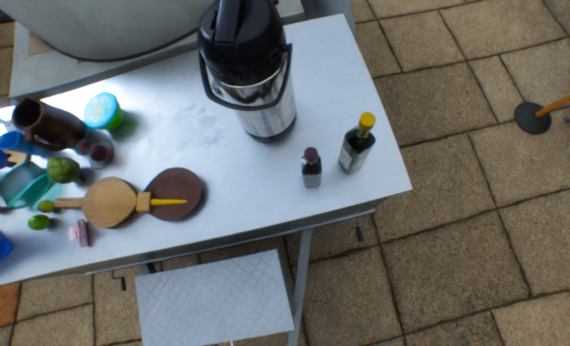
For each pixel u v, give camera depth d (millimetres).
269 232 1074
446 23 2057
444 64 1949
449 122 1817
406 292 1549
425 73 1938
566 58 1879
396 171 745
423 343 1458
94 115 796
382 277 1587
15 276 753
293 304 1115
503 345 1419
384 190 734
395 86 1925
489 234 1589
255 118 644
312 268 1638
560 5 2011
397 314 1521
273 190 760
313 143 787
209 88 566
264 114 630
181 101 867
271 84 533
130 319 1630
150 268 1271
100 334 1617
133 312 1641
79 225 751
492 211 1627
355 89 824
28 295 1729
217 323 940
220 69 469
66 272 983
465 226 1619
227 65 451
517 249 1548
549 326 1423
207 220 752
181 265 1705
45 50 1004
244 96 546
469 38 1999
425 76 1931
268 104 549
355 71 842
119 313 1645
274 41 450
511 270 1518
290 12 937
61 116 754
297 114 816
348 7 1389
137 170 813
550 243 1540
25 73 981
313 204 740
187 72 898
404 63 1975
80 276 1735
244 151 798
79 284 1720
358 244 1653
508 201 1633
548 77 1849
